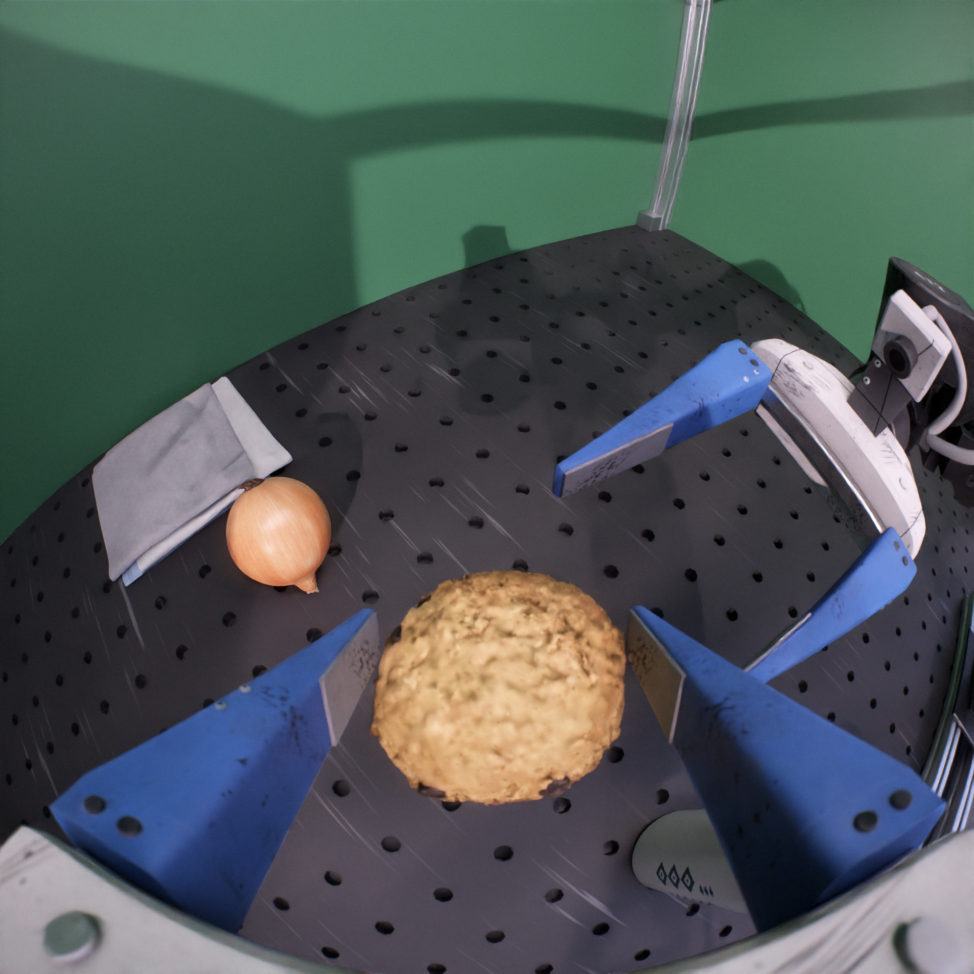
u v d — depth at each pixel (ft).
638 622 0.426
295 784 0.245
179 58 0.547
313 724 0.292
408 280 1.893
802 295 2.216
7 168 0.385
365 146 1.272
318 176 1.256
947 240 1.045
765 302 2.250
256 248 1.307
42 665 0.838
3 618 0.875
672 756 0.911
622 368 1.687
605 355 1.721
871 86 0.815
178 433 1.333
